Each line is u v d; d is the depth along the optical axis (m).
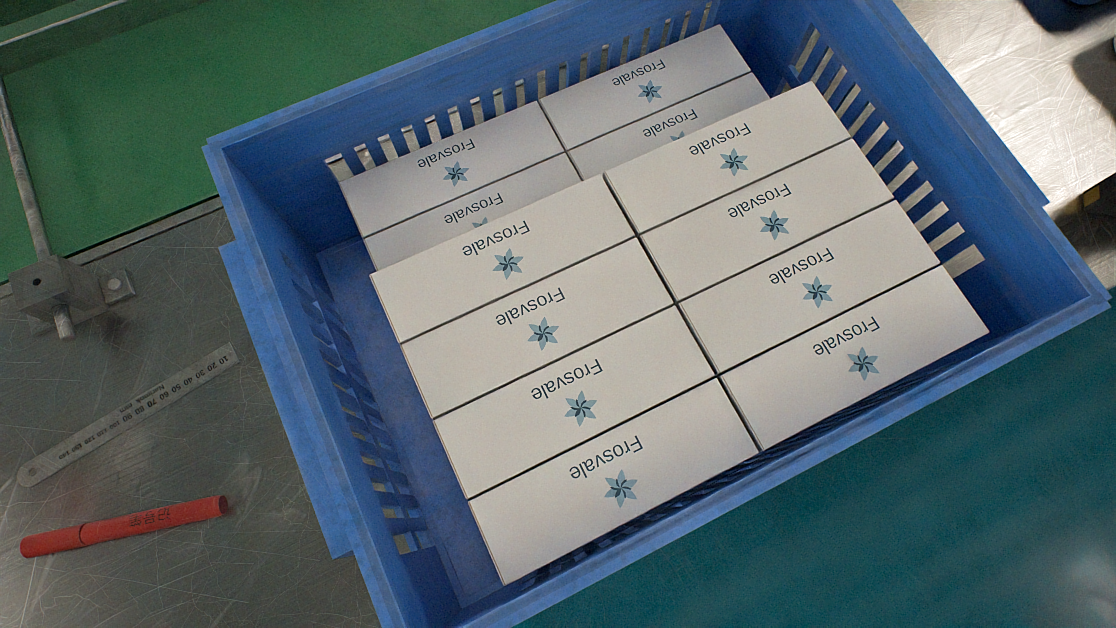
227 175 0.361
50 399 0.494
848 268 0.369
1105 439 1.256
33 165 0.550
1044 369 1.296
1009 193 0.362
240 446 0.485
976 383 1.286
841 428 0.322
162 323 0.512
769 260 0.370
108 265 0.526
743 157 0.389
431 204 0.429
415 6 0.601
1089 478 1.234
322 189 0.446
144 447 0.484
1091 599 1.172
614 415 0.344
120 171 0.549
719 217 0.378
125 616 0.450
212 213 0.541
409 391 0.484
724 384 0.350
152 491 0.475
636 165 0.387
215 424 0.489
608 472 0.335
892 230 0.376
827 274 0.368
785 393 0.348
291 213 0.454
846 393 0.348
